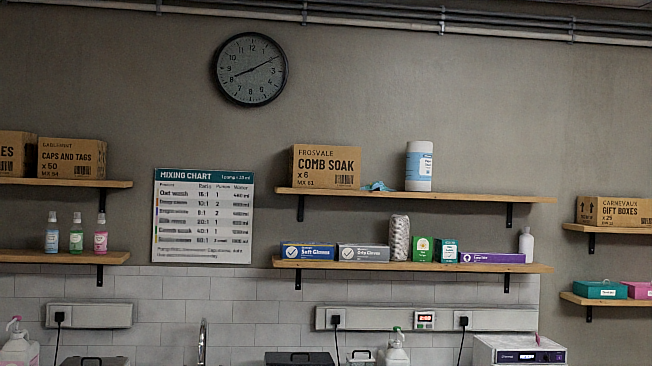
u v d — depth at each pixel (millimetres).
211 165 2868
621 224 2924
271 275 2900
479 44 3025
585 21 3058
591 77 3100
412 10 2982
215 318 2869
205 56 2860
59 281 2780
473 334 3026
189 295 2853
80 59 2791
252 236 2894
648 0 2997
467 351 3023
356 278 2951
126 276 2817
